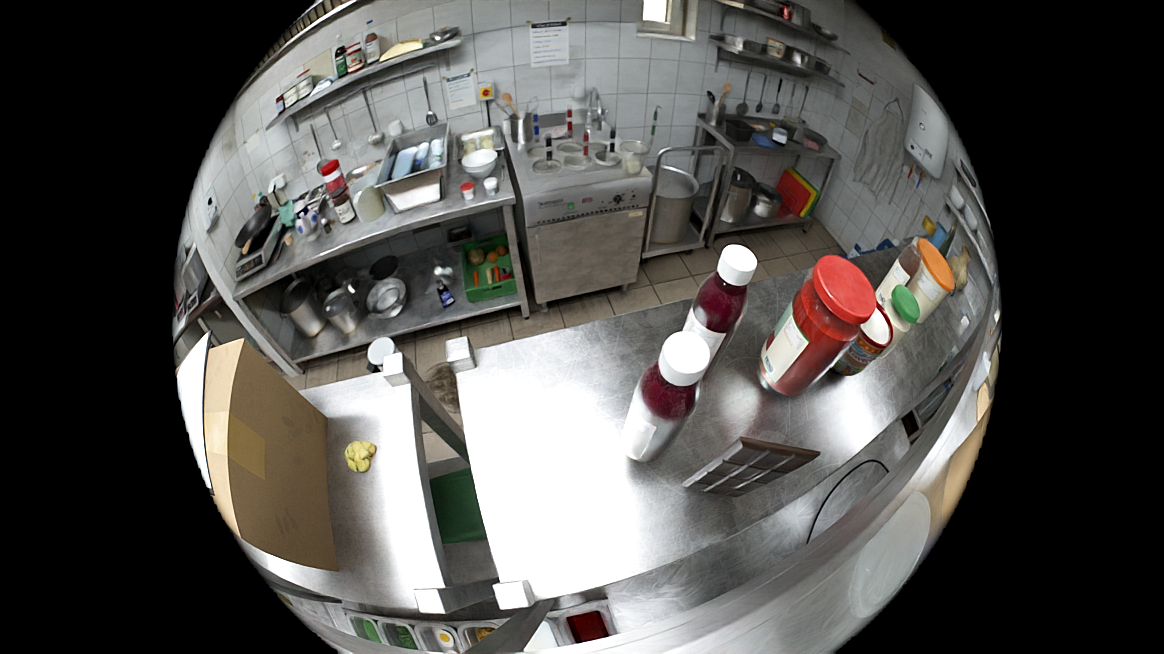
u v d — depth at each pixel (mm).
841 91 1957
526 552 316
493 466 374
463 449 655
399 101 1487
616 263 1998
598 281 2072
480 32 1335
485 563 611
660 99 1962
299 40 766
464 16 1220
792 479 355
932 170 1164
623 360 458
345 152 1569
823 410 407
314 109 1244
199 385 178
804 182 2496
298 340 1836
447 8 1140
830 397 417
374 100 1411
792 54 1575
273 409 265
